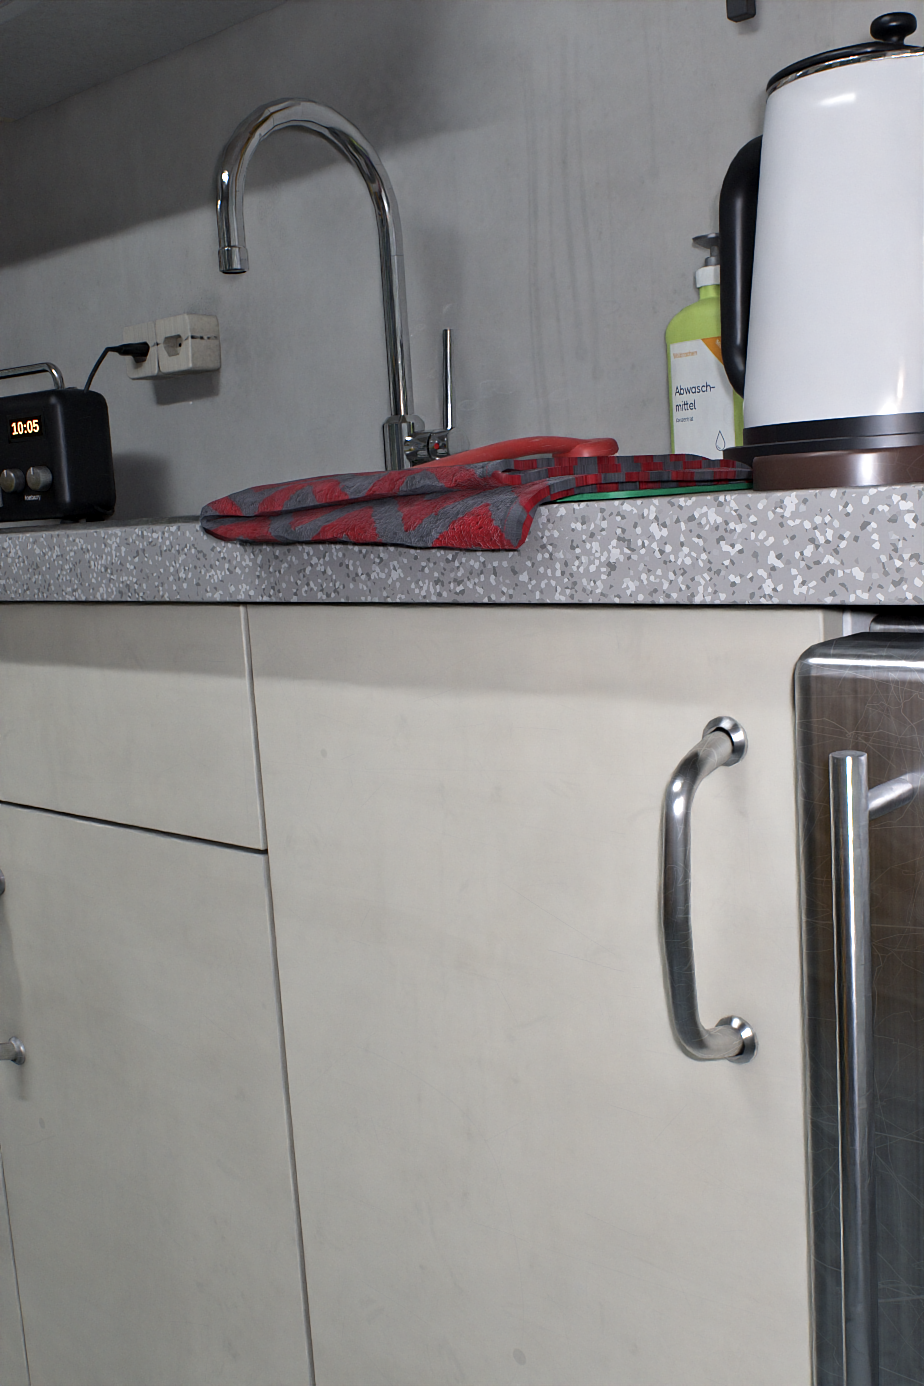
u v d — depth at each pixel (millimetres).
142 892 880
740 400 1066
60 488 1581
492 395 1363
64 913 948
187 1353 927
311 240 1498
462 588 607
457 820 686
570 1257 678
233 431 1630
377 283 1443
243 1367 885
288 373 1553
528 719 646
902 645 486
